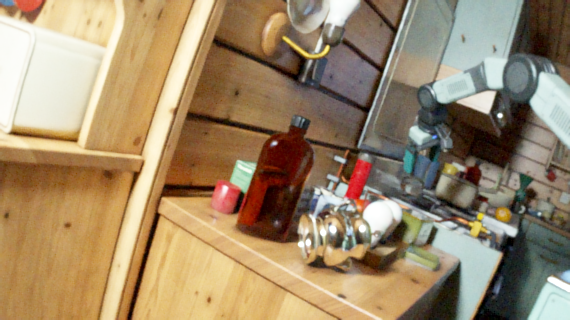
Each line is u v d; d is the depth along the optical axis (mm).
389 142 1814
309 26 986
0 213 599
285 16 954
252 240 791
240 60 915
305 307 707
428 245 1282
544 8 2543
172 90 794
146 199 814
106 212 790
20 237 644
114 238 829
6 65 619
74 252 753
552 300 590
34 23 1017
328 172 1466
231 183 923
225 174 1014
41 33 602
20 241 646
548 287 602
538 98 817
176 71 793
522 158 3598
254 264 739
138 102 767
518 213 2974
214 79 872
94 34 889
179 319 822
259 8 899
